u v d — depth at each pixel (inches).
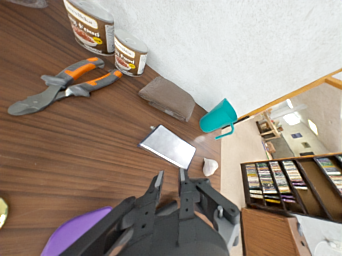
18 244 4.03
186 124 14.57
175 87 14.64
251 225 38.66
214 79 15.68
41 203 4.71
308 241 35.82
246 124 132.46
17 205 4.33
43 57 7.04
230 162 60.11
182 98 14.41
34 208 4.55
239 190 53.62
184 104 13.90
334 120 101.17
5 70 5.68
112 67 10.41
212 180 13.18
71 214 5.12
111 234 2.67
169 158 9.36
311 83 13.99
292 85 14.81
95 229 2.24
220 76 15.15
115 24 11.63
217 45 11.99
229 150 66.10
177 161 9.81
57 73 7.18
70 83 7.17
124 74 11.04
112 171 6.90
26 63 6.36
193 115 16.88
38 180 4.91
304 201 41.24
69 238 4.26
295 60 12.18
